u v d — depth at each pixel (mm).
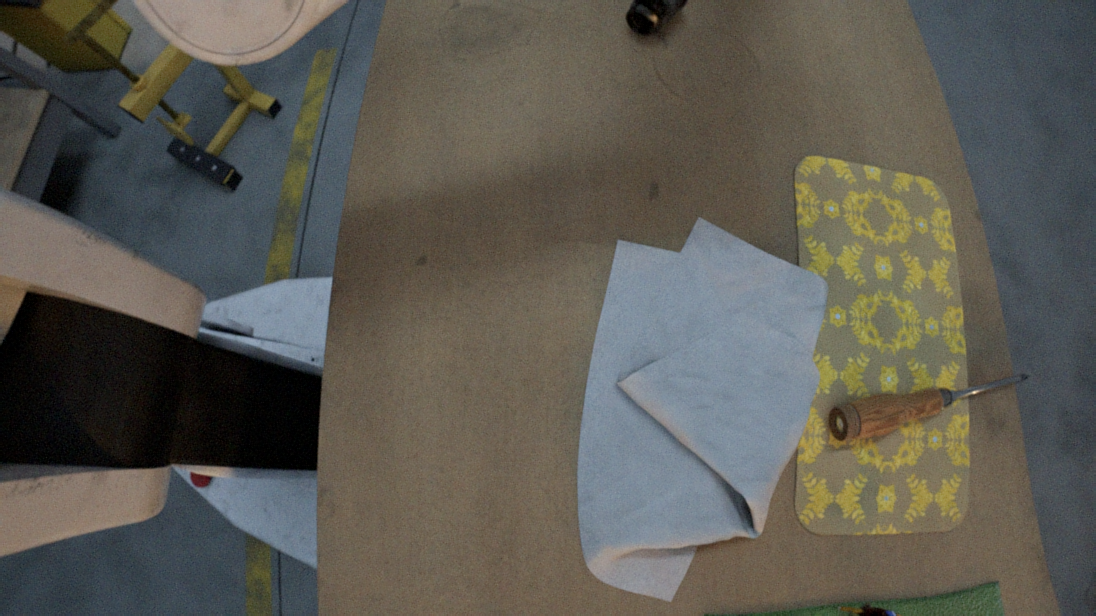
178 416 356
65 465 262
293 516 744
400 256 406
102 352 282
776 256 404
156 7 169
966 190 422
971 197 420
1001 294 1222
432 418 374
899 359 379
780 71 454
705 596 338
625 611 337
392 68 457
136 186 1337
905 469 356
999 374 376
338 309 396
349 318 394
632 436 367
